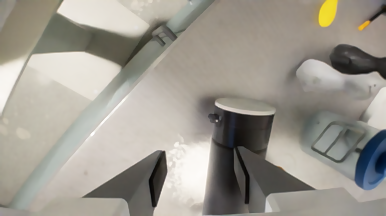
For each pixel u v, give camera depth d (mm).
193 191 295
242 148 114
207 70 245
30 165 1000
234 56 252
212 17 228
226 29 238
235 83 264
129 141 238
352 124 387
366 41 333
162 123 246
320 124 349
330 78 253
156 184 93
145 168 92
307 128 340
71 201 58
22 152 966
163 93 235
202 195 302
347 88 231
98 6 893
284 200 55
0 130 895
